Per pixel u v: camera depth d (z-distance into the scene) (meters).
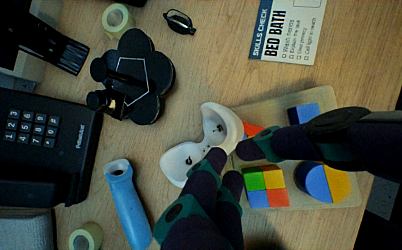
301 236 0.195
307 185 0.161
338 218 0.188
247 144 0.077
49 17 0.262
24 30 0.215
